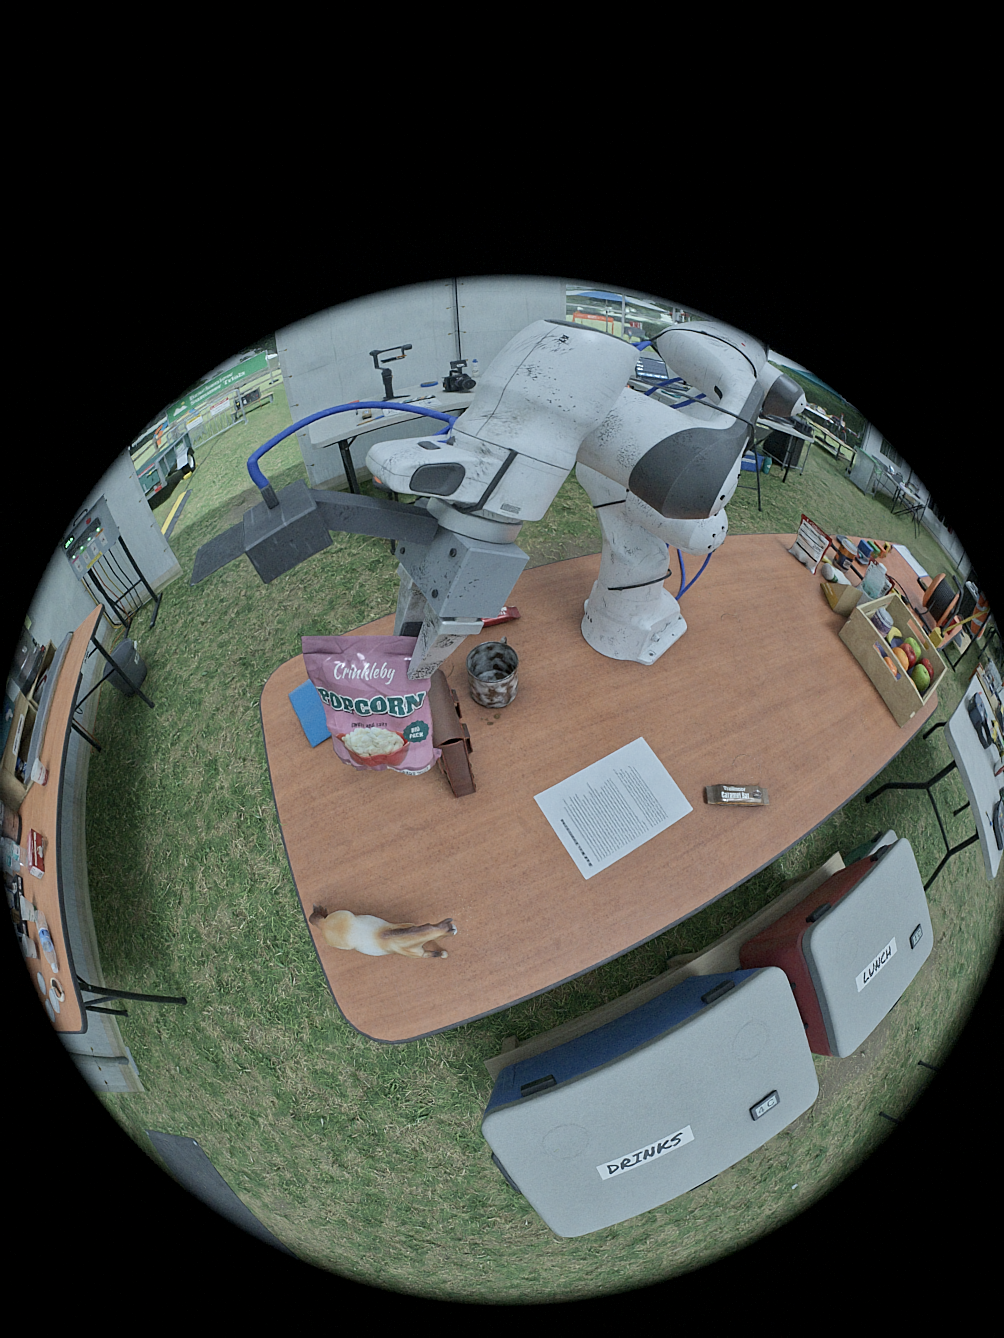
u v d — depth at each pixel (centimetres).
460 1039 121.4
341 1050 118.7
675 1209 87.7
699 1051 58.3
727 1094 54.4
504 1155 52.4
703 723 75.3
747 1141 49.2
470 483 21.7
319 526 19.5
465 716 76.1
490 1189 98.3
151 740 163.4
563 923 63.6
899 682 70.6
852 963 63.5
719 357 18.2
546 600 86.0
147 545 171.9
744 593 88.8
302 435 176.6
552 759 73.0
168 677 175.3
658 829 68.3
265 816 148.5
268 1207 81.0
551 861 67.0
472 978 60.8
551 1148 52.8
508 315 127.7
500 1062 93.1
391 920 63.9
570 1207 46.8
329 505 20.2
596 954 61.7
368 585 189.7
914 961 60.6
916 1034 98.5
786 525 222.6
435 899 65.1
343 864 67.1
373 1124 108.3
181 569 212.5
